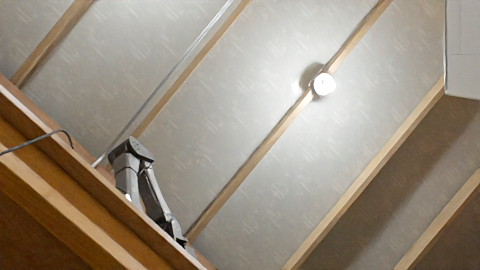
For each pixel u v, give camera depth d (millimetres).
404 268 2102
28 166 500
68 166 559
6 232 586
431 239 2084
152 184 935
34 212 481
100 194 570
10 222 581
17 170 476
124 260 511
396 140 1994
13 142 513
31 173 494
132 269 510
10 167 470
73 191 538
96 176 565
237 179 1898
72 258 597
